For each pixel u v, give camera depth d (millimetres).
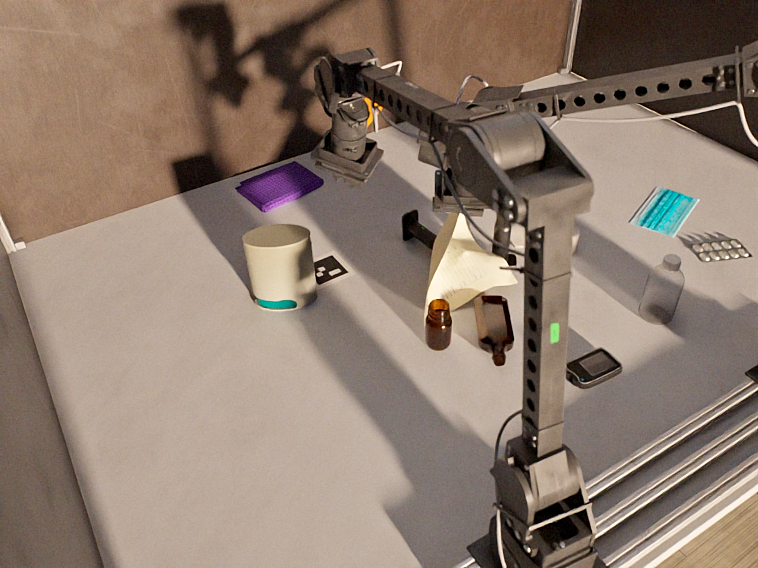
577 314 1277
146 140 1523
